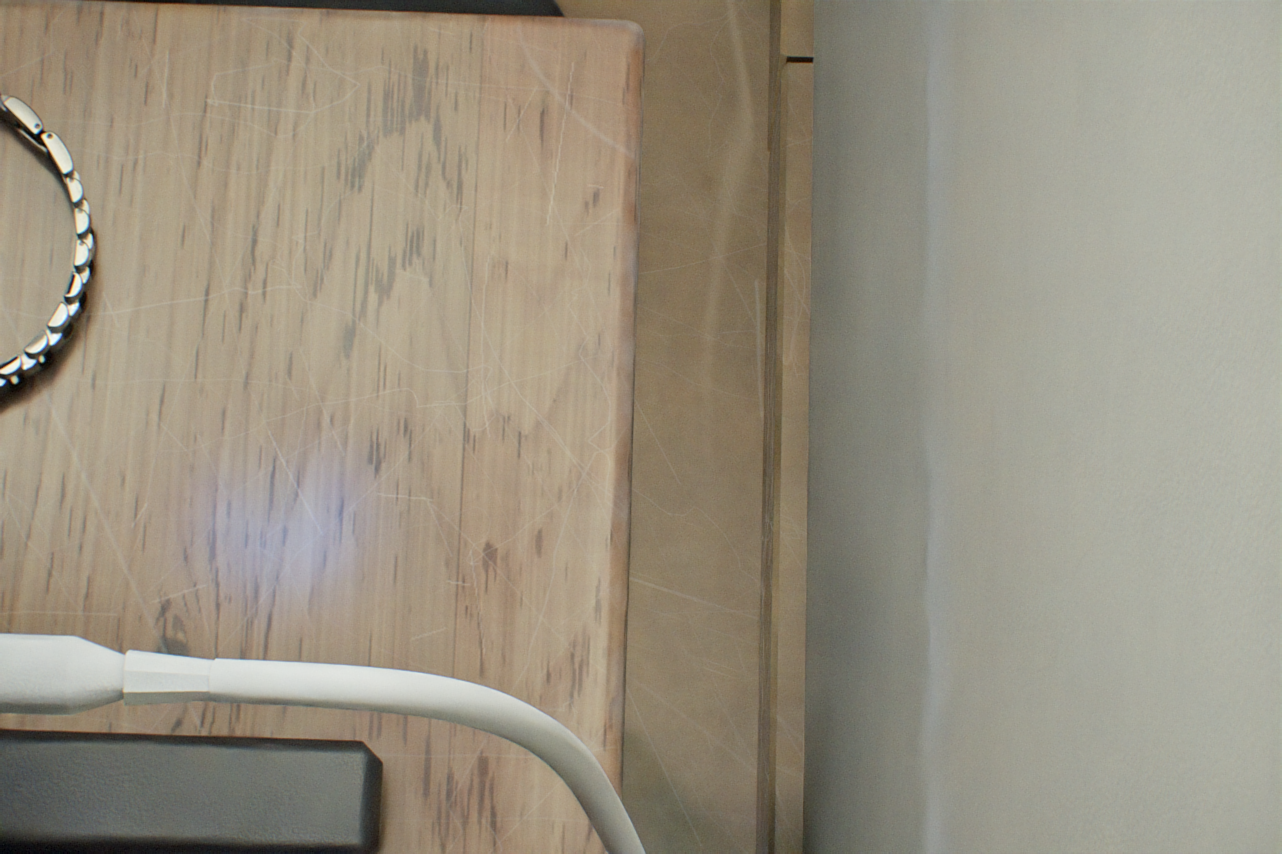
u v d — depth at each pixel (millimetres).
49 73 739
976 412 640
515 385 719
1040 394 547
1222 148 392
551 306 725
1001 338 604
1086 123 505
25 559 705
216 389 717
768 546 1179
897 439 809
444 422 716
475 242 729
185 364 719
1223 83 392
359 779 680
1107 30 486
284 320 723
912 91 800
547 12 1272
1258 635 361
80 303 720
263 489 711
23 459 712
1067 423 514
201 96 738
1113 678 460
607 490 712
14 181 731
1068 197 522
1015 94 595
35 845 677
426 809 691
